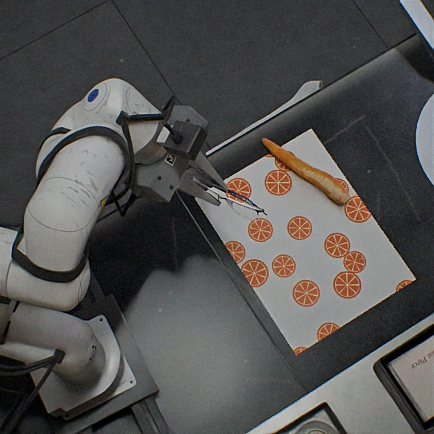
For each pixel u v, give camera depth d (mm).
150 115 1239
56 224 1068
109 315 1589
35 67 2769
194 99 2742
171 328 1630
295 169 1688
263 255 1666
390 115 1740
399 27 2807
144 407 1560
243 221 1683
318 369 1611
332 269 1659
